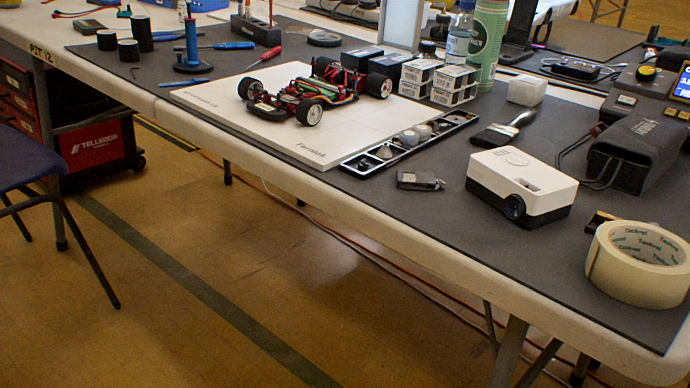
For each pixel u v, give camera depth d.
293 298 1.697
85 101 1.999
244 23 1.409
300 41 1.433
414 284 1.794
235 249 1.892
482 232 0.712
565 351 1.581
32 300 1.616
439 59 1.380
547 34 1.655
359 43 1.455
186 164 2.393
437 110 1.041
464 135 0.978
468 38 1.190
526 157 0.791
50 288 1.665
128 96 1.089
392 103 1.057
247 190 2.238
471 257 0.667
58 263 1.767
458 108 1.091
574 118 1.085
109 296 1.564
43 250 1.819
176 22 1.528
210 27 1.492
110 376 1.400
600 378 1.503
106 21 1.487
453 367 1.501
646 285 0.589
